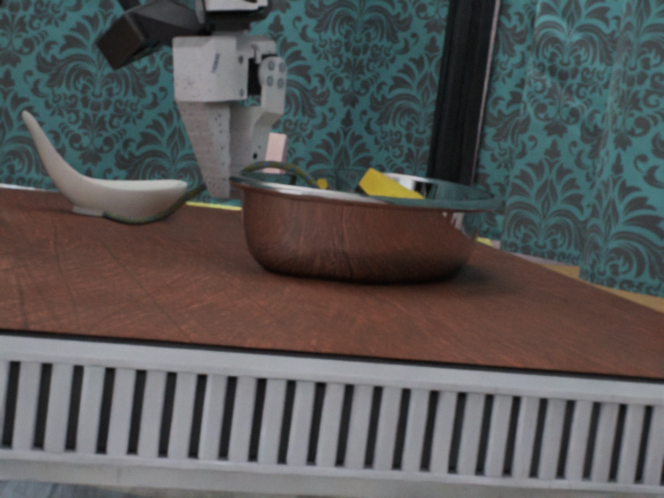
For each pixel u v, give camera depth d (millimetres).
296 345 710
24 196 1195
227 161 1010
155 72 1285
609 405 708
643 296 2244
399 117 1359
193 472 705
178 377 657
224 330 725
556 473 710
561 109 1207
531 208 1224
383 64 1344
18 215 1069
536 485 703
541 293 1004
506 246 1238
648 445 718
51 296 759
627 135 1071
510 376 717
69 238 982
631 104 1069
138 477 699
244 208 937
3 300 731
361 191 1057
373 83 1341
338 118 1323
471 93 1306
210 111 991
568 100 1202
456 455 696
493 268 1109
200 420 664
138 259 927
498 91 1308
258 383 668
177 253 976
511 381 705
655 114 1059
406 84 1356
